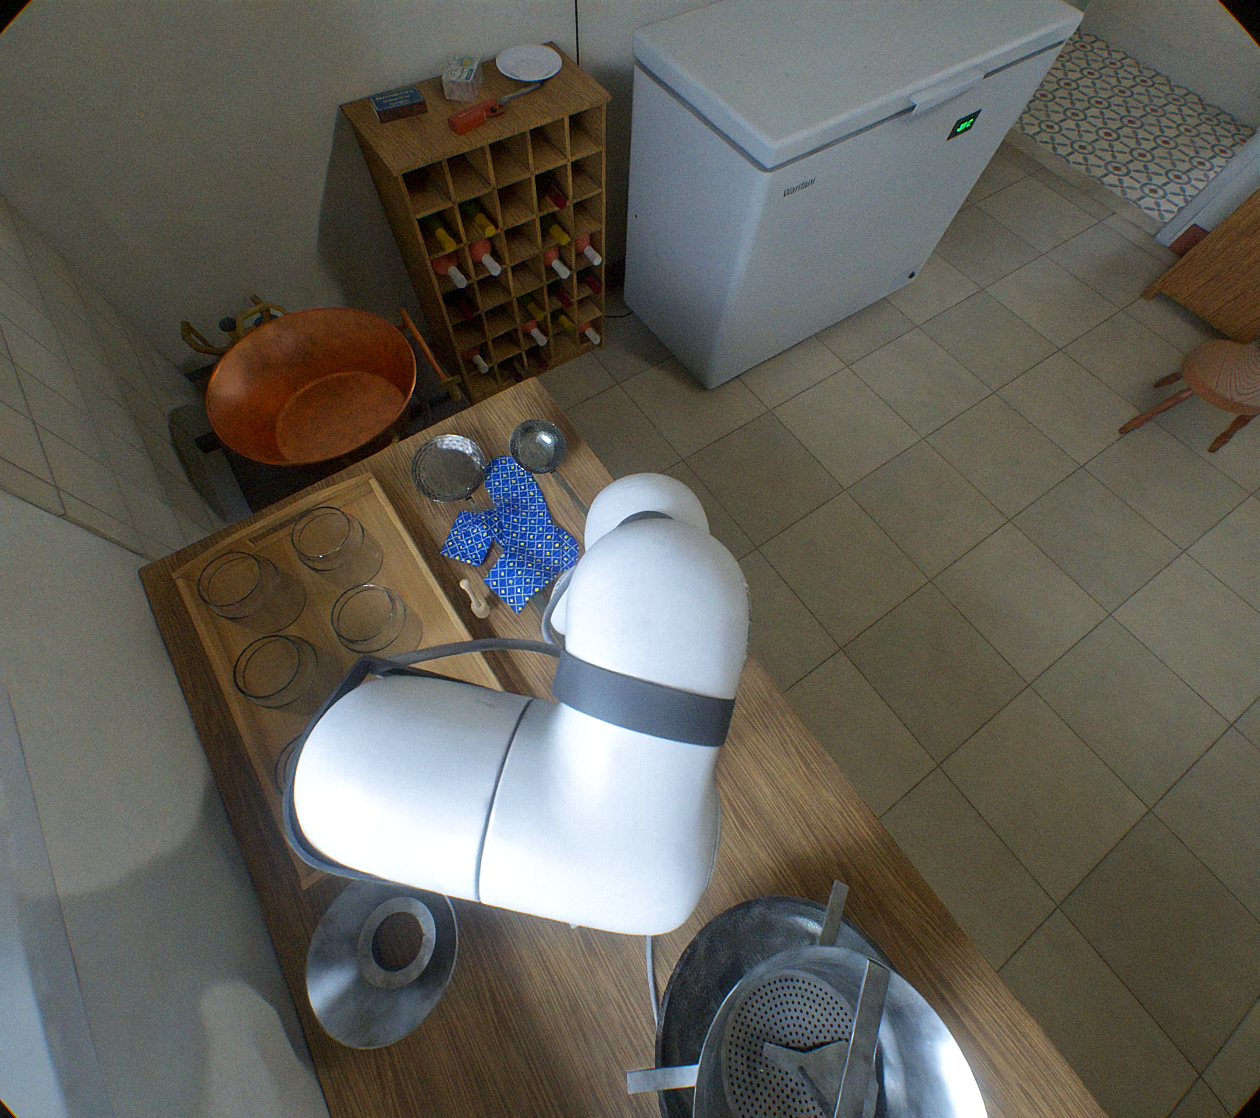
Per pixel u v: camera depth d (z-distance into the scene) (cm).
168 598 72.5
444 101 125.5
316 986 52.2
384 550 75.5
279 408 114.4
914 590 170.3
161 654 68.8
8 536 57.0
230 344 135.4
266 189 128.0
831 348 209.8
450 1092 53.7
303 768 20.1
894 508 182.0
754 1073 46.7
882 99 127.3
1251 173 210.8
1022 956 132.8
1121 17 300.5
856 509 181.2
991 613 168.2
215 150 117.8
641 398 196.3
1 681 46.9
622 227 197.9
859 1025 40.6
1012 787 148.0
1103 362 212.2
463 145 119.3
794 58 132.5
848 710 154.7
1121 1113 122.0
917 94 131.4
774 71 129.9
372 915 57.4
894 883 62.3
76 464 74.2
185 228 125.2
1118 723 156.1
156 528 84.0
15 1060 32.9
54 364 84.9
